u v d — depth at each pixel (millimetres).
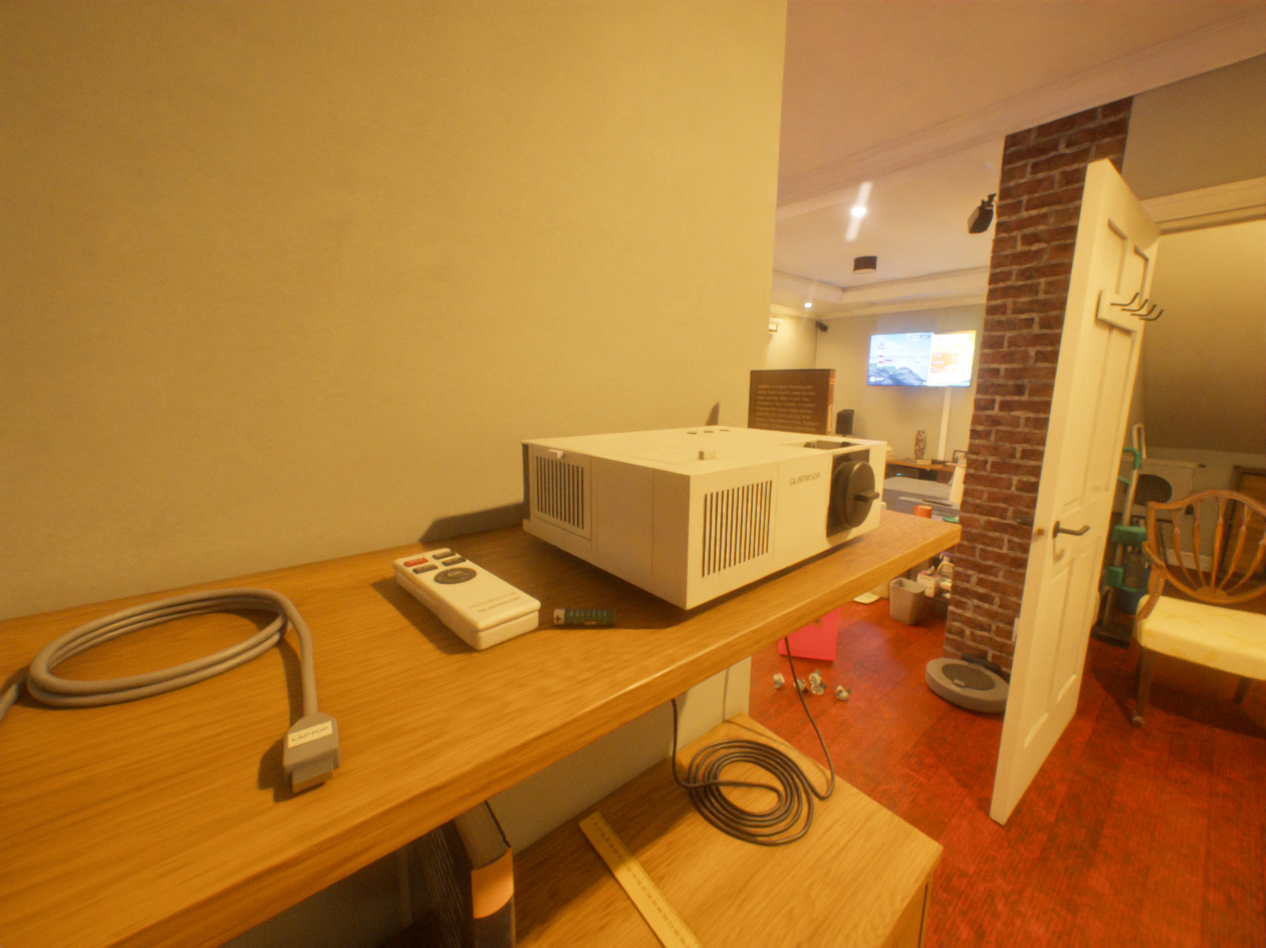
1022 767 1617
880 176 2531
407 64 442
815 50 1745
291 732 216
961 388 5694
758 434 575
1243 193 1632
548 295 561
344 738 228
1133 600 3021
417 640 314
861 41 1697
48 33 314
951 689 2147
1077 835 1541
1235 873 1426
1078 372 1355
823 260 4683
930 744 1925
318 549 449
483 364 524
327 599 371
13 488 330
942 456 5902
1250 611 3118
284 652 299
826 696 2214
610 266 609
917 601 2851
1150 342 3128
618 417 649
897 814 1609
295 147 400
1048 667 1676
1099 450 1670
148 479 371
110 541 363
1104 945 1238
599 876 608
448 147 473
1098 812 1626
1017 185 2105
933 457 5997
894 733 1984
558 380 584
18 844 174
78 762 212
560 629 330
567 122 547
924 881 615
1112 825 1578
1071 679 1983
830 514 463
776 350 6471
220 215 377
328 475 446
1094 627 2884
